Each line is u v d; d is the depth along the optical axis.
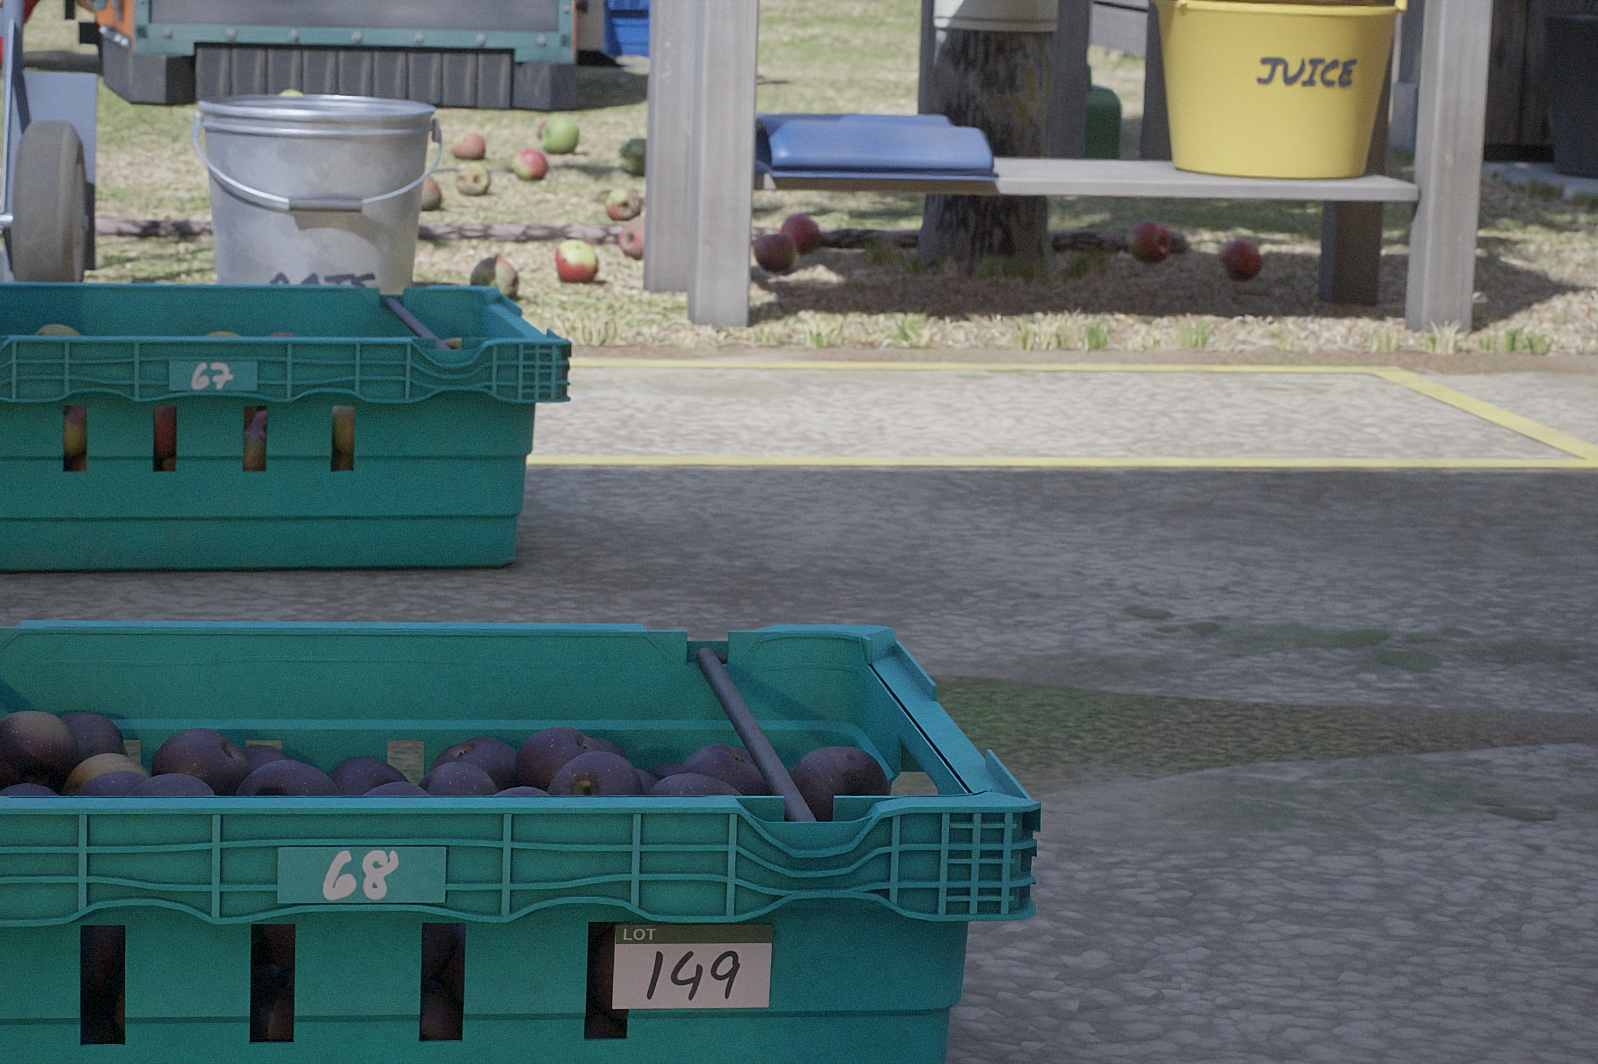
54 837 1.646
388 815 1.666
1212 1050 2.038
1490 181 7.750
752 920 1.717
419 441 3.246
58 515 3.193
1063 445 4.106
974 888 1.706
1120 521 3.653
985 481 3.851
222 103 5.002
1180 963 2.191
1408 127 8.355
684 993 1.718
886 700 1.990
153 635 2.015
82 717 1.977
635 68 10.652
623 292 5.332
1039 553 3.466
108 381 3.154
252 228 4.849
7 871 1.646
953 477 3.868
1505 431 4.326
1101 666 2.975
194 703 2.023
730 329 4.952
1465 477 3.985
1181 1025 2.079
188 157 7.229
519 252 5.770
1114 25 12.188
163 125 7.975
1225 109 5.161
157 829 1.652
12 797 1.655
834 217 6.497
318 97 5.078
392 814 1.666
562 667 2.049
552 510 3.602
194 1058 1.698
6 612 3.041
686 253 5.303
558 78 8.747
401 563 3.273
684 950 1.712
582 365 4.588
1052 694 2.875
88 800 1.654
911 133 5.040
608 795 1.880
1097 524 3.632
